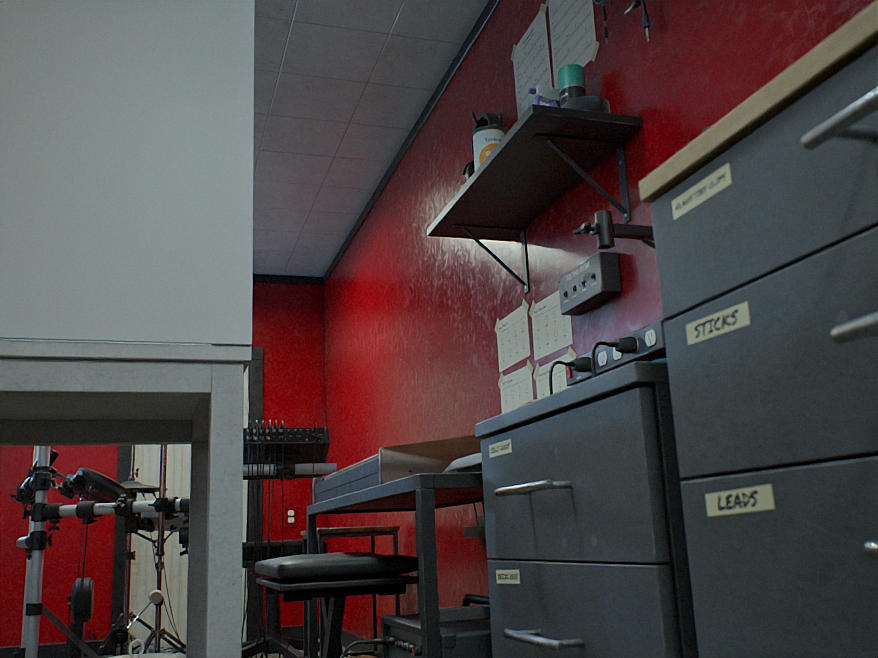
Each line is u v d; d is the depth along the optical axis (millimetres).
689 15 1567
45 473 3065
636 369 918
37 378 1214
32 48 1306
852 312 608
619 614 946
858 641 594
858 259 604
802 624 646
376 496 1668
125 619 3860
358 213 4174
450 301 2843
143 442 1839
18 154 1262
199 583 1806
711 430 761
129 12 1367
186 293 1291
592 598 1006
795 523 657
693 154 789
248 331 1306
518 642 1208
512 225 2233
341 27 2658
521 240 2274
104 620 4377
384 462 1717
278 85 2975
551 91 1942
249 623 4565
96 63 1331
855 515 600
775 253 687
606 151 1820
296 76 2923
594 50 1915
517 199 2061
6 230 1232
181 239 1308
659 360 1423
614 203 1752
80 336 1230
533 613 1163
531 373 2196
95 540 4452
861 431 597
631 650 920
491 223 2212
